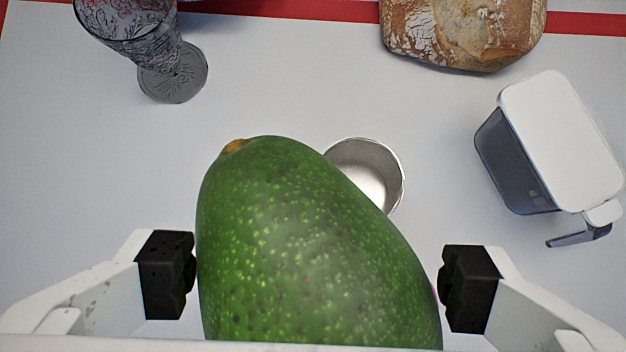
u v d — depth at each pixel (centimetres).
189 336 45.3
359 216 11.3
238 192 11.2
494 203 49.2
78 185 48.6
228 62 52.4
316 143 50.3
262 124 50.7
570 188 39.0
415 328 10.7
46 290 8.9
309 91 51.8
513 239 48.3
